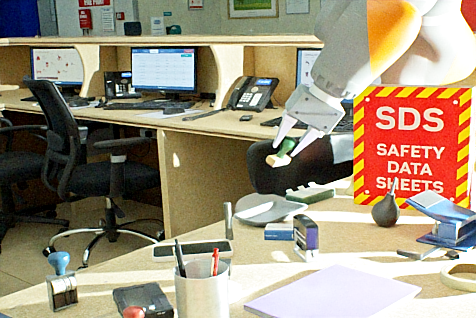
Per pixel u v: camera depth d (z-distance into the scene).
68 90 4.207
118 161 2.954
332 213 1.497
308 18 7.233
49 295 1.024
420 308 1.001
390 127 1.477
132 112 3.290
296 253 1.246
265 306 1.003
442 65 1.640
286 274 1.150
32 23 8.629
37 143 4.145
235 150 3.377
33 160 3.563
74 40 3.777
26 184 3.699
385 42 1.076
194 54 3.481
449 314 0.978
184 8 7.627
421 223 1.405
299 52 2.932
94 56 3.995
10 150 3.908
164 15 7.418
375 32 1.068
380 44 1.077
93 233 3.690
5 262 3.281
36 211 3.829
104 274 1.178
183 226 3.178
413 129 1.454
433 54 1.632
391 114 1.468
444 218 1.262
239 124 2.806
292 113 1.164
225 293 0.936
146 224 3.823
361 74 1.111
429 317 0.970
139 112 3.282
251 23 7.781
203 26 7.890
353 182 1.642
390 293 1.035
